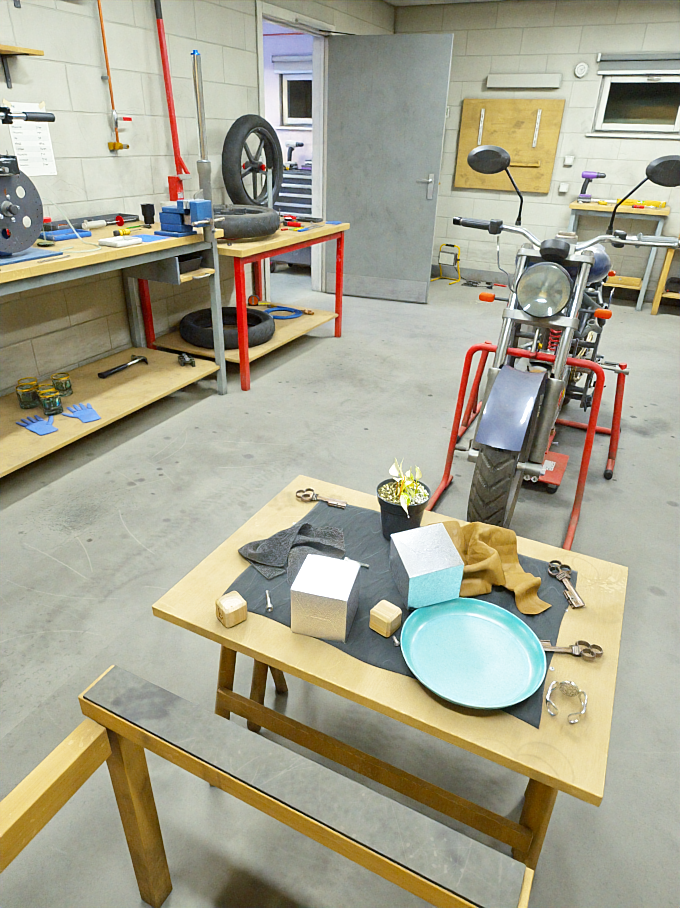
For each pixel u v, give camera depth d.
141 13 3.111
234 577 1.196
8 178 2.109
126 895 1.192
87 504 2.413
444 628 1.073
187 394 3.434
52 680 1.647
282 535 1.273
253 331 3.597
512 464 1.837
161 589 1.983
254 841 1.289
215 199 3.970
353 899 1.197
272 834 1.303
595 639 1.075
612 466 2.753
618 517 2.437
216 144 3.853
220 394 3.439
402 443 2.966
